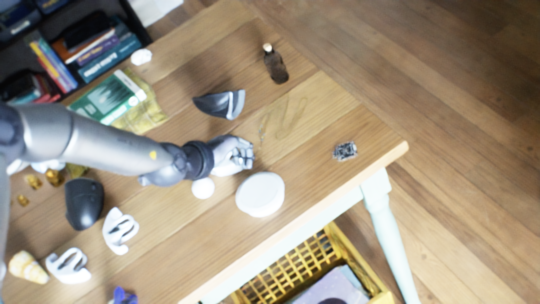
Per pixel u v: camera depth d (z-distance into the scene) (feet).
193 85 5.013
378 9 8.790
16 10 8.782
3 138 2.366
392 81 7.834
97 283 4.052
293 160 4.199
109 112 4.982
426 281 6.045
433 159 6.908
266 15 9.484
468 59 7.678
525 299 5.649
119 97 5.065
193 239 4.038
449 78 7.578
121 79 5.209
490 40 7.764
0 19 8.759
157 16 10.303
